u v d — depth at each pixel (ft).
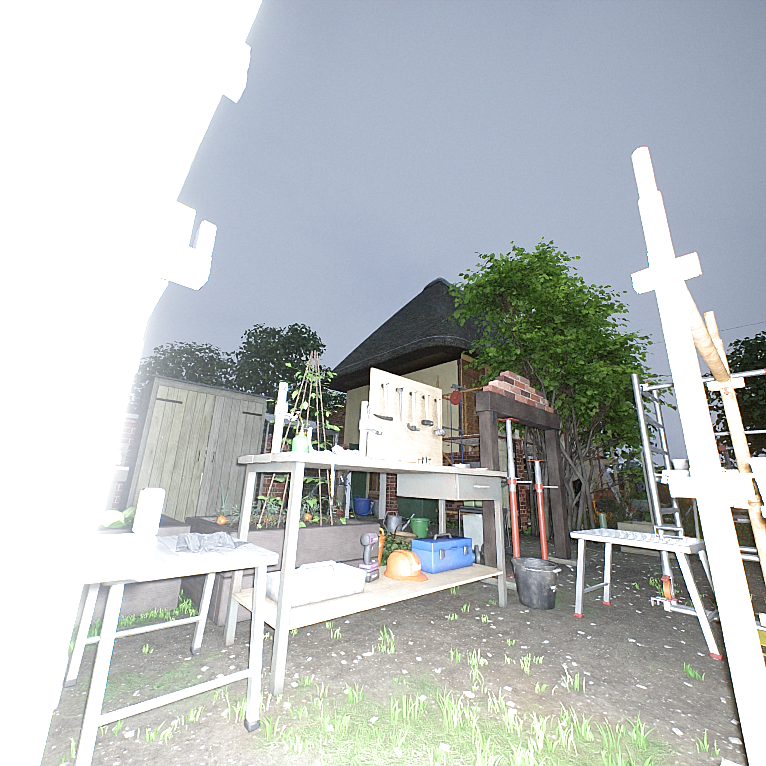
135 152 0.456
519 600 7.761
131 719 3.621
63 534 0.401
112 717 2.933
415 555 6.912
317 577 5.616
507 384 11.377
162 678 4.374
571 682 4.571
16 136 0.436
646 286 2.877
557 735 3.587
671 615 7.316
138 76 0.369
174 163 0.470
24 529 0.382
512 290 19.772
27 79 0.375
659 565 12.374
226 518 8.465
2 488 0.376
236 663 4.793
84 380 0.438
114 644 5.190
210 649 5.158
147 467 13.997
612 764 3.254
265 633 5.761
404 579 6.495
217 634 5.660
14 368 0.399
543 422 12.500
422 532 16.518
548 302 20.151
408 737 3.506
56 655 0.381
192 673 4.510
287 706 3.900
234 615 5.398
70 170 0.467
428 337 29.450
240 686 4.265
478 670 4.839
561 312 19.738
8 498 0.378
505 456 21.787
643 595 8.678
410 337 32.143
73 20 0.325
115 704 3.848
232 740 3.381
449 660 5.088
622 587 9.341
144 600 6.306
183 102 0.393
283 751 3.267
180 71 0.363
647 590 9.139
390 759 3.218
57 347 0.427
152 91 0.383
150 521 1.254
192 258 1.515
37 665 0.371
